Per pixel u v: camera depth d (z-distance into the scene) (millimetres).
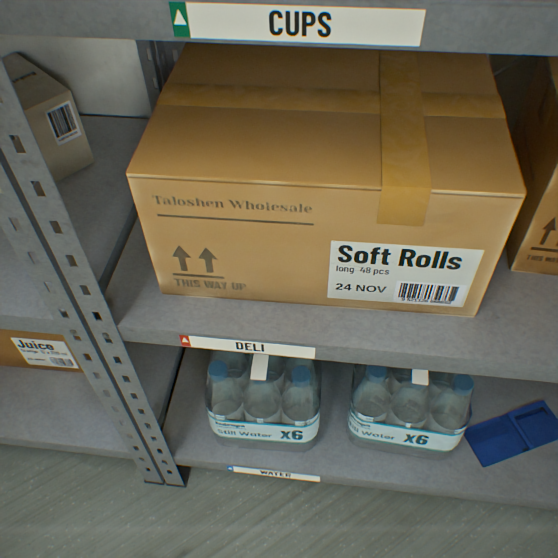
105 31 385
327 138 584
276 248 615
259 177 544
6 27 393
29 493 1088
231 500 1070
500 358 631
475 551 999
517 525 1027
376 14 352
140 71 927
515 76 850
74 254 575
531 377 644
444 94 634
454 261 599
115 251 769
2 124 456
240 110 623
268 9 359
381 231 577
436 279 624
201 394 1067
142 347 1142
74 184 856
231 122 608
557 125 598
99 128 956
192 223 599
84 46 906
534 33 349
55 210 527
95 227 791
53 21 385
